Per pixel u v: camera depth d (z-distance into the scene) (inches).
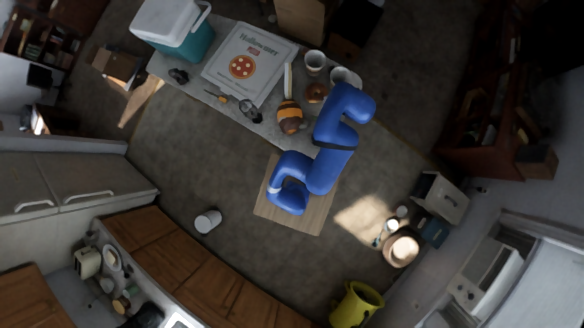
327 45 62.26
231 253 77.11
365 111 15.75
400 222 57.55
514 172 22.98
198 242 81.35
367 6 43.52
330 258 65.73
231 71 34.79
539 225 14.61
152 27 28.72
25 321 22.37
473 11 38.04
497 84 27.28
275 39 32.03
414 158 55.25
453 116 45.01
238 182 74.82
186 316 43.08
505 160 24.05
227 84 35.15
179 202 83.08
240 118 36.52
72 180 50.84
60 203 40.60
